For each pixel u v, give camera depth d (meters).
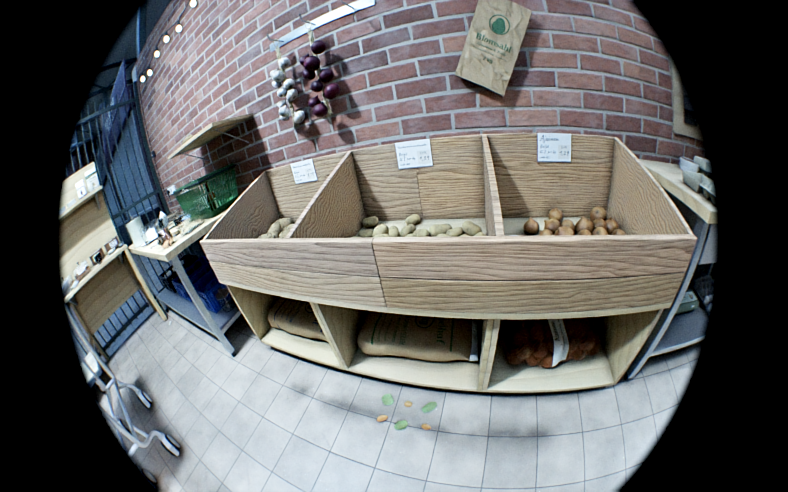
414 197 1.065
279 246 0.693
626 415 0.489
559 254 0.433
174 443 0.615
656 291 0.362
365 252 0.594
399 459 0.685
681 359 0.475
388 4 0.719
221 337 1.153
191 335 1.421
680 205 0.412
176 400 0.904
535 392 0.763
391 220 1.158
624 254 0.371
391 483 0.605
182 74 1.146
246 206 1.143
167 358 1.202
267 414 0.892
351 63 0.888
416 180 1.025
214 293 1.504
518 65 0.697
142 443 0.434
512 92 0.757
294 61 0.942
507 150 0.840
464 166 0.929
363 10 0.754
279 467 0.666
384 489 0.587
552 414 0.664
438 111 0.892
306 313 1.171
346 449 0.742
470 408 0.809
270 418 0.874
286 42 0.896
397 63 0.843
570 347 0.706
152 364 1.135
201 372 1.111
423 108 0.906
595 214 0.733
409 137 0.983
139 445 0.408
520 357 0.763
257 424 0.842
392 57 0.833
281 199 1.320
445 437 0.729
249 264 0.804
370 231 1.025
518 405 0.754
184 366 1.147
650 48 0.383
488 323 0.612
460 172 0.946
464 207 1.011
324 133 1.088
